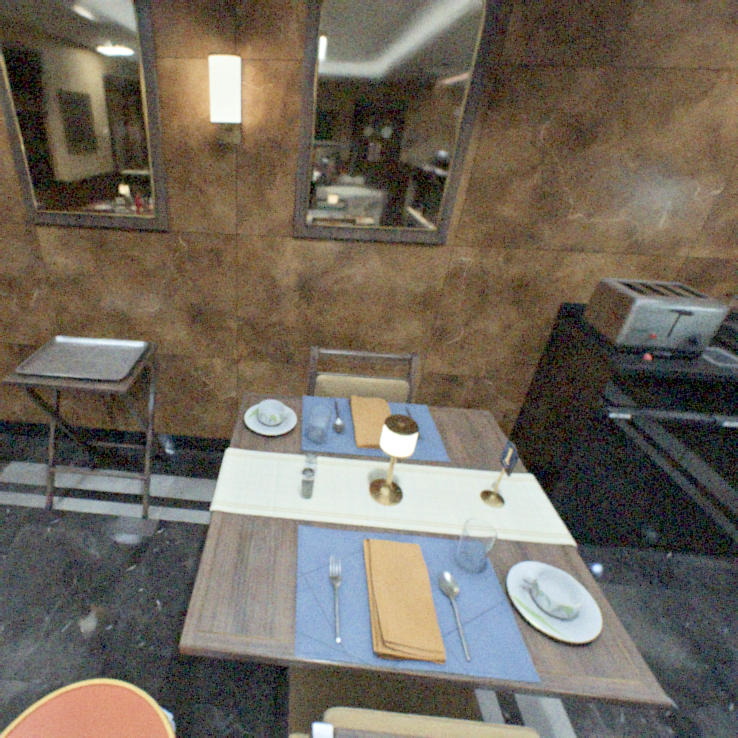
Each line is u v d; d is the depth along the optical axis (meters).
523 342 1.920
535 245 1.712
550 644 0.840
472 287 1.820
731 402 1.509
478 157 1.580
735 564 1.872
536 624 0.855
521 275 1.775
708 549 1.927
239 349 2.079
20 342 2.183
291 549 1.011
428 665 0.798
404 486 1.197
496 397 2.072
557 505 1.821
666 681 1.464
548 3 1.352
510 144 1.550
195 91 1.564
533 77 1.448
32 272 1.984
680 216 1.611
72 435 2.140
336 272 1.845
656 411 1.554
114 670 1.448
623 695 0.767
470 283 1.812
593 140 1.520
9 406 2.404
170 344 2.103
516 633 0.853
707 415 1.540
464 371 2.020
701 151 1.505
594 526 1.859
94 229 1.855
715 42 1.359
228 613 0.876
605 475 1.718
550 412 1.840
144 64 1.519
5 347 2.208
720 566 1.861
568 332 1.757
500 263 1.760
